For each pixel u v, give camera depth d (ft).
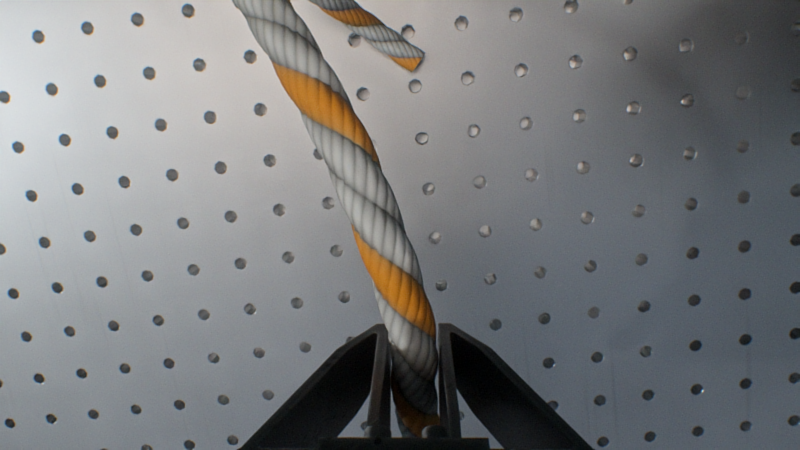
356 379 0.449
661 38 0.886
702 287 0.971
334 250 1.016
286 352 1.031
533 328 1.001
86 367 1.055
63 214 0.992
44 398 1.074
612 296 0.982
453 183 0.951
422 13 0.894
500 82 0.912
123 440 1.086
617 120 0.917
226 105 0.938
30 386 1.070
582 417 1.034
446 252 0.977
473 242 0.971
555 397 1.028
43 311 1.034
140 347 1.042
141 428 1.079
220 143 0.953
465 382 0.457
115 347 1.044
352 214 0.393
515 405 0.401
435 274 0.987
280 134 0.945
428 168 0.947
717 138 0.916
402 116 0.930
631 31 0.886
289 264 0.994
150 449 1.105
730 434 1.029
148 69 0.948
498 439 0.443
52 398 1.073
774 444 1.030
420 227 0.969
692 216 0.945
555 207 0.952
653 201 0.943
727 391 1.011
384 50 0.871
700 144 0.919
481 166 0.942
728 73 0.893
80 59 0.932
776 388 1.006
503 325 1.002
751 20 0.875
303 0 0.897
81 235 0.999
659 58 0.893
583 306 0.988
